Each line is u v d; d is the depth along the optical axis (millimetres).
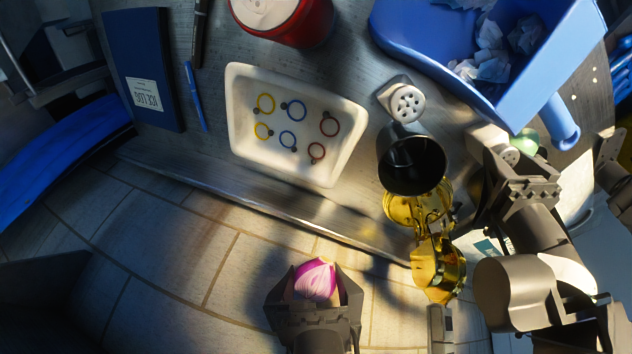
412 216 334
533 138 102
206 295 239
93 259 130
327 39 113
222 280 266
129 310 148
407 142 215
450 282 183
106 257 151
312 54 131
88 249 126
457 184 256
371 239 373
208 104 188
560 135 67
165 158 238
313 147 259
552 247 67
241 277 286
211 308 233
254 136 247
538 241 78
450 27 67
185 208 289
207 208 316
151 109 159
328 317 140
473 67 88
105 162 196
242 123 209
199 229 286
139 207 228
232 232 320
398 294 427
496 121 96
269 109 202
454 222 204
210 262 270
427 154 209
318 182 284
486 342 510
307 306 141
